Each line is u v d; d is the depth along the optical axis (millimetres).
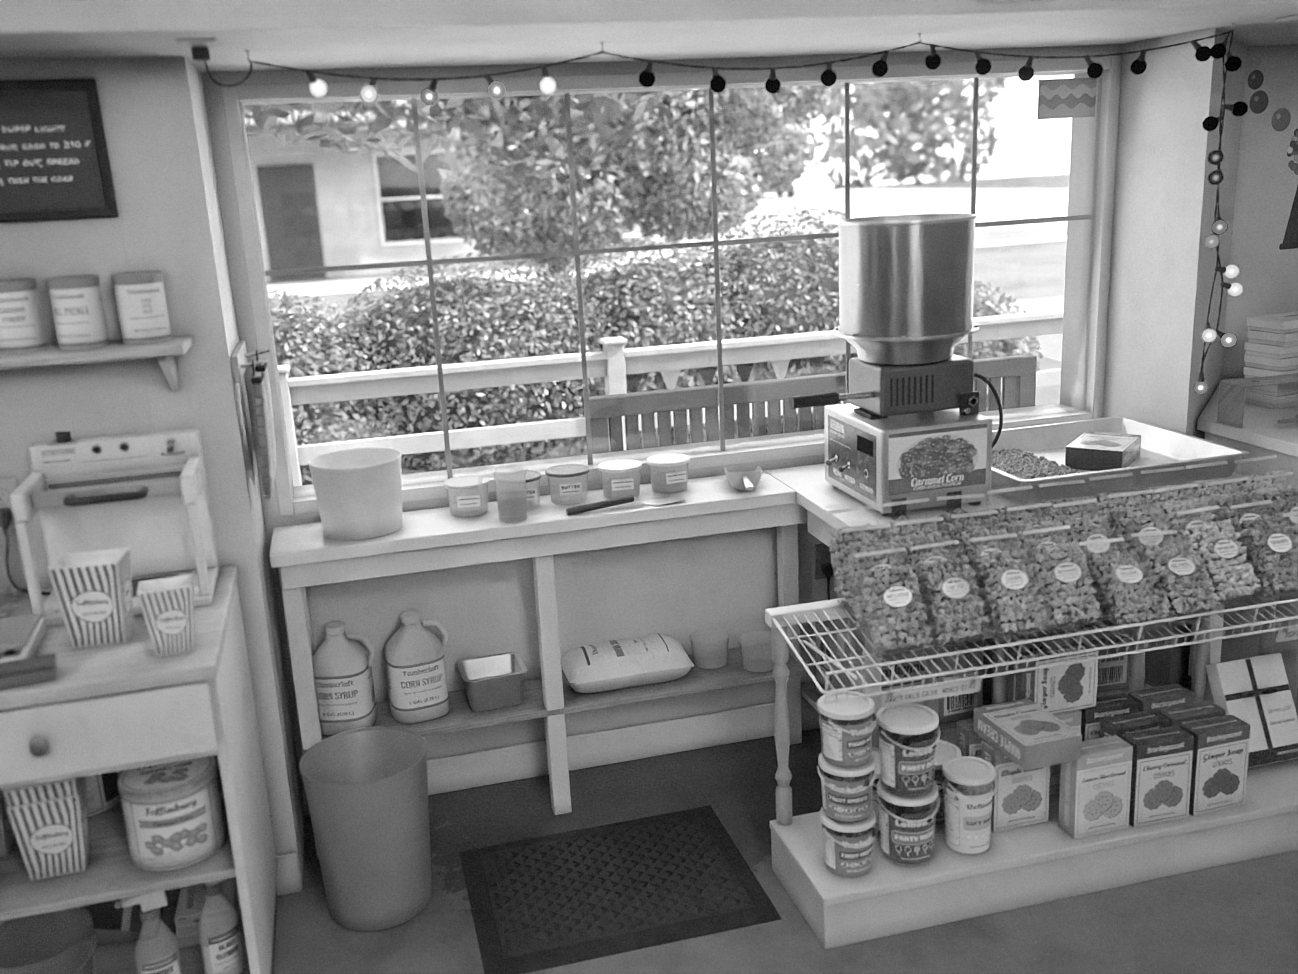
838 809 2713
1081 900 2862
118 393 2677
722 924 2827
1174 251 3391
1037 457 3425
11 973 2375
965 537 2826
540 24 2292
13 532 2690
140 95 2550
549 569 3173
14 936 2536
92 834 2526
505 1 2262
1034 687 2985
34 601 2459
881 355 2988
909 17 2507
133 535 2663
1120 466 3260
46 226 2563
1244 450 3175
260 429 2765
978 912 2814
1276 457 3146
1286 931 2721
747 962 2698
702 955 2729
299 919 2944
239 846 2348
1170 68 3329
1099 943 2706
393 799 2803
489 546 3105
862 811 2714
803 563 3643
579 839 3203
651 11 2334
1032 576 2754
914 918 2771
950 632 2666
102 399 2672
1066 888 2865
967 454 2991
